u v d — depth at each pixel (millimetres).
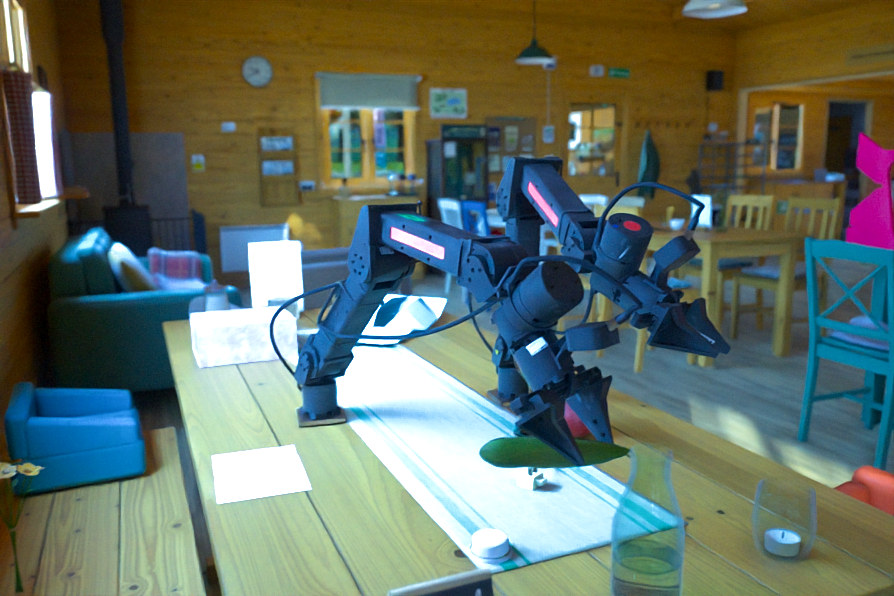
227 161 7210
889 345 2779
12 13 3804
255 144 7286
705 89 9284
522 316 855
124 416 1892
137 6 6692
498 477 1068
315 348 1263
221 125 7135
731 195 5467
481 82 8104
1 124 3077
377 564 842
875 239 1777
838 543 874
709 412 3582
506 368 1387
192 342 1912
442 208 6663
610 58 8683
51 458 1712
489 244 905
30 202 3163
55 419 1716
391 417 1326
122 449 1776
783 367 4337
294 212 7542
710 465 1104
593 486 1035
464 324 2086
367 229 1062
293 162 7445
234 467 1116
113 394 1991
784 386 3974
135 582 1356
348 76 7409
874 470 1306
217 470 1106
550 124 8515
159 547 1480
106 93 6708
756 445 3160
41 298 3896
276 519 952
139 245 6281
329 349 1227
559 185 1199
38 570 1401
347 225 7382
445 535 906
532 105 8388
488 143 7773
